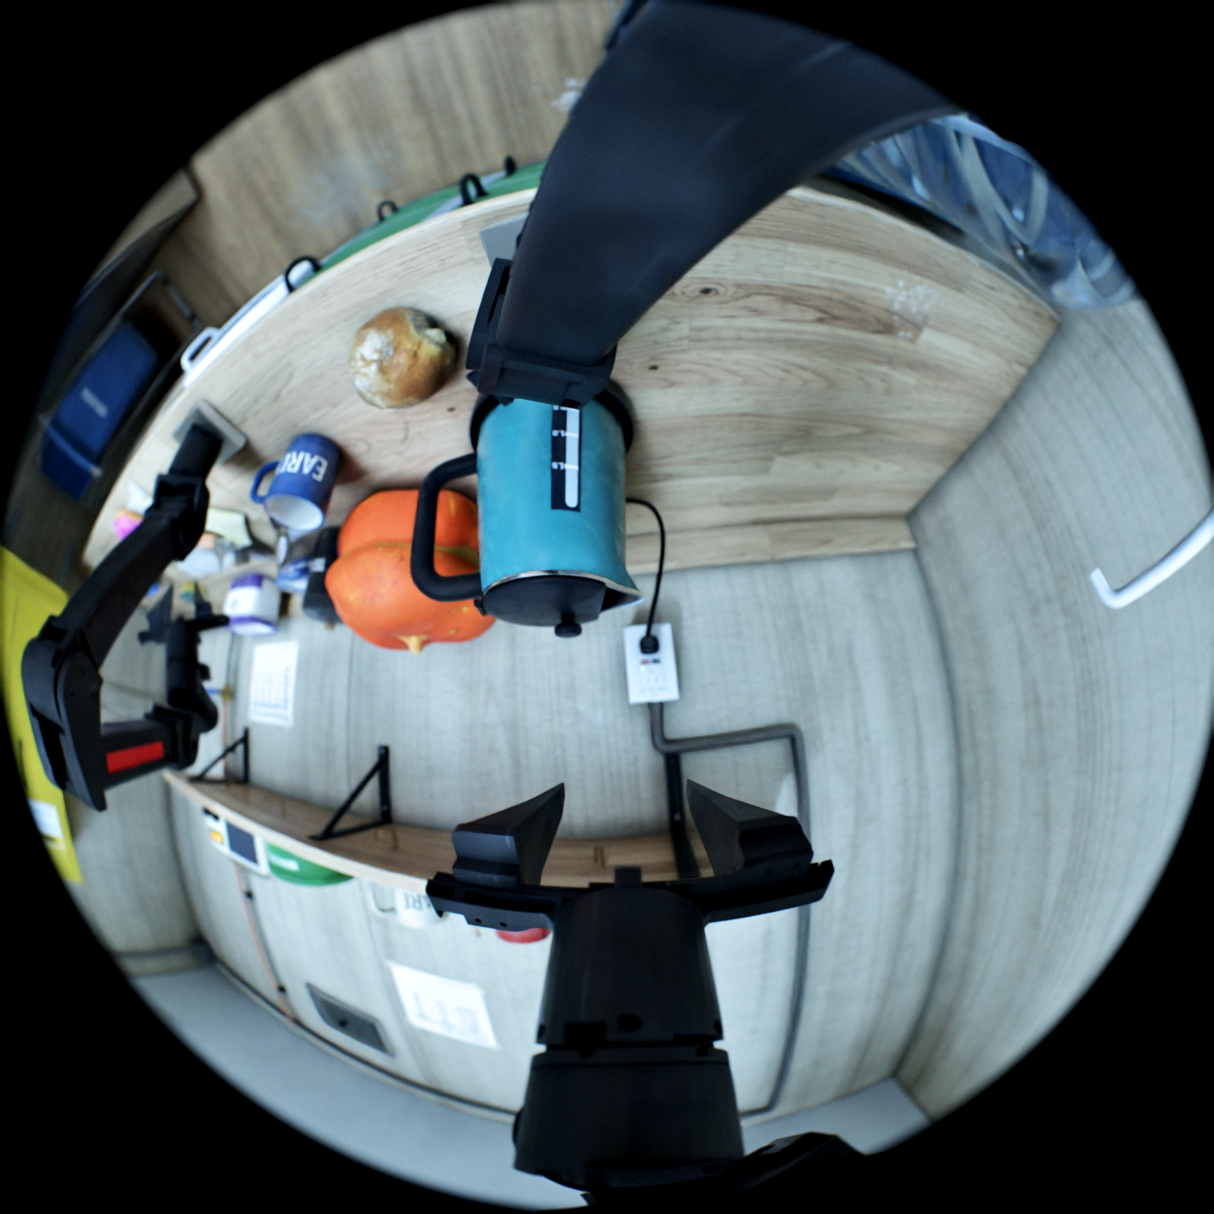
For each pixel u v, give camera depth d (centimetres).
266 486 37.4
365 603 35.1
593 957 7.6
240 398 23.1
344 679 63.6
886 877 41.5
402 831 49.1
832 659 55.7
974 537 42.0
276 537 49.6
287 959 40.1
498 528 28.0
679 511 58.1
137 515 27.9
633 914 9.1
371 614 36.0
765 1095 23.1
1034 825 23.1
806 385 33.2
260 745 60.5
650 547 63.4
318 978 39.1
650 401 36.3
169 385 57.0
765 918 43.0
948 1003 19.5
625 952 7.7
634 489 51.8
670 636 54.9
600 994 6.2
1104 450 12.5
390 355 22.0
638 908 9.4
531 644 62.1
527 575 26.2
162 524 18.1
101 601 9.2
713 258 20.5
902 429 37.7
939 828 42.4
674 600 62.0
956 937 29.3
